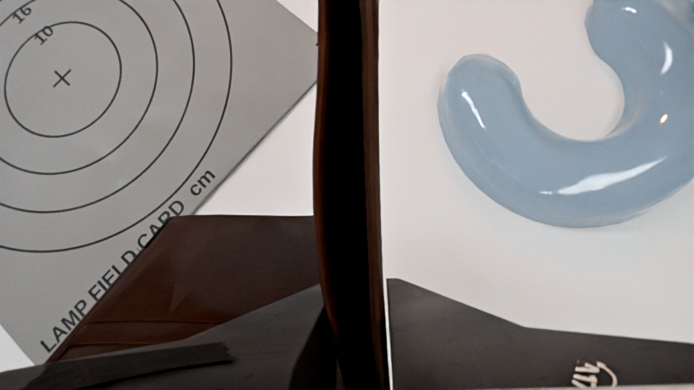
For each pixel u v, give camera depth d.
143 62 0.410
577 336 0.059
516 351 0.055
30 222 0.393
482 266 0.354
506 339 0.060
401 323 0.070
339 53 0.089
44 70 0.418
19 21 0.431
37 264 0.385
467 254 0.357
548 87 0.374
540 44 0.382
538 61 0.379
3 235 0.393
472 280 0.353
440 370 0.052
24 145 0.407
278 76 0.395
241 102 0.394
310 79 0.391
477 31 0.389
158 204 0.384
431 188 0.369
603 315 0.339
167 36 0.412
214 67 0.402
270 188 0.382
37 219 0.393
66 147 0.402
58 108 0.410
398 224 0.366
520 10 0.389
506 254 0.354
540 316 0.343
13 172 0.403
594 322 0.339
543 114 0.371
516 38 0.384
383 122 0.383
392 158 0.376
